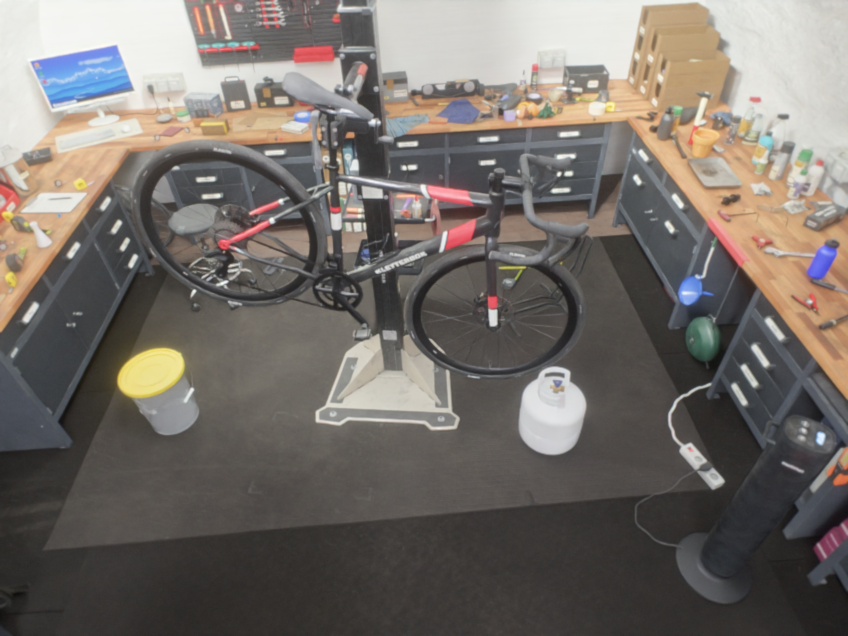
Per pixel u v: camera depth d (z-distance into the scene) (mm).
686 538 2501
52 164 3692
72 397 3300
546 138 3974
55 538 2648
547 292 3806
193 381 3346
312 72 4244
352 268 4098
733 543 2156
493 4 3992
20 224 3055
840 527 2309
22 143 3874
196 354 3513
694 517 2589
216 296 2212
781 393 2474
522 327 3566
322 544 2570
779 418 2498
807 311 2363
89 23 3943
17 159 3278
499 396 3162
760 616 2269
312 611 2358
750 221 2867
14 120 3777
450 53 4202
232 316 3764
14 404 2770
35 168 3659
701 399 3091
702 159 3322
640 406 3069
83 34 3989
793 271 2560
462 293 3837
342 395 3169
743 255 2658
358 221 2752
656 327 3519
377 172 2417
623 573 2417
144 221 2000
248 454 2949
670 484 2717
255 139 3840
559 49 4194
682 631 2241
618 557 2469
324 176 4245
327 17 3967
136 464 2933
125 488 2830
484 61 4254
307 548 2560
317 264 2012
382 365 3273
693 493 2679
